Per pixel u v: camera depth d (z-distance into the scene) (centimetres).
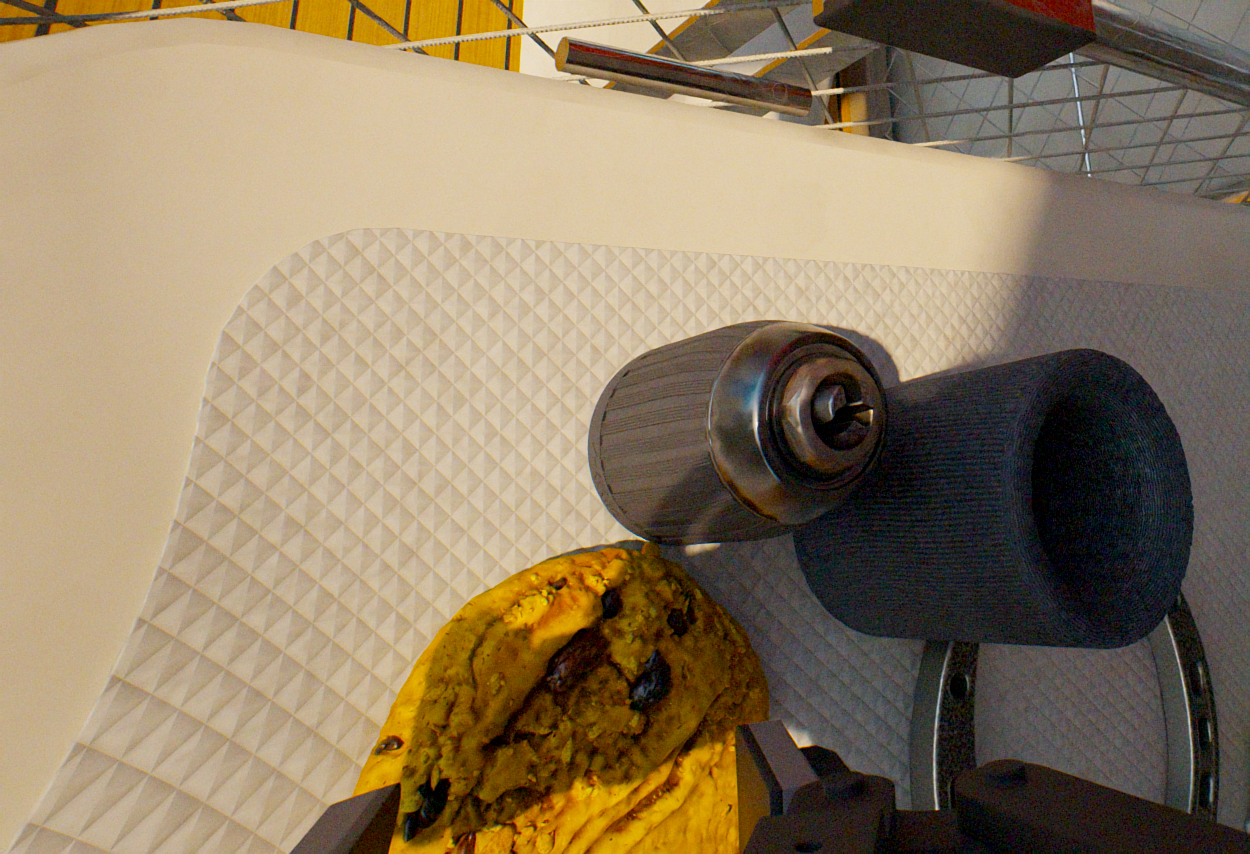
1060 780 11.0
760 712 20.6
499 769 16.0
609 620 18.3
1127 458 22.6
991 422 19.8
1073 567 22.4
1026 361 21.4
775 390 17.5
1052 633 18.8
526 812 16.2
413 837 15.5
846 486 17.8
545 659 17.1
